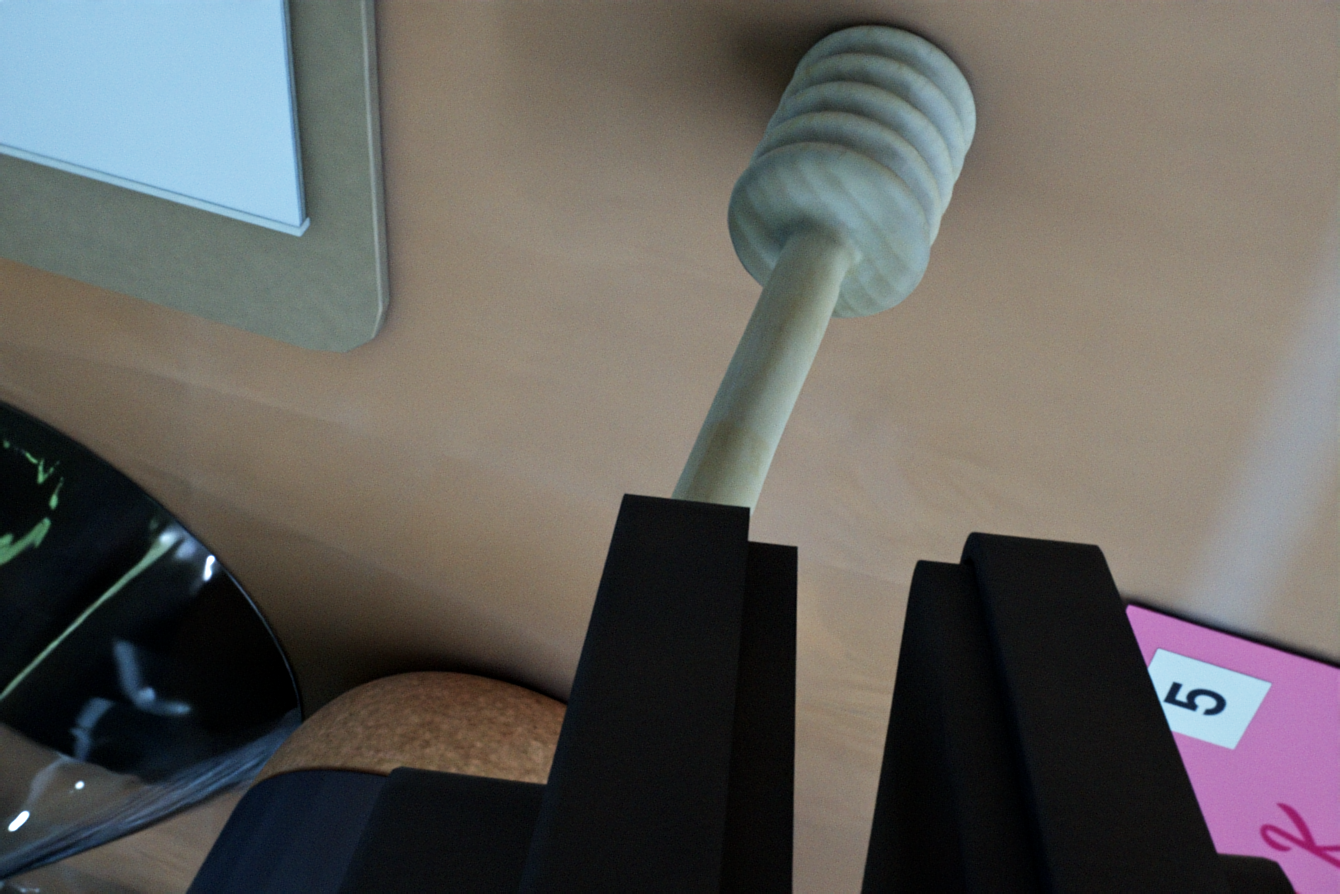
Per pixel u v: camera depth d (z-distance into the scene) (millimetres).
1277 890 61
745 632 61
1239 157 179
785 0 184
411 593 281
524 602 272
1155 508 216
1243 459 206
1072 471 217
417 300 233
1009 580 65
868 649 253
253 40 203
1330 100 171
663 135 201
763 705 57
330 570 284
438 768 263
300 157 216
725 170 202
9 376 277
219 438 269
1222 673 231
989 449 219
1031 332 204
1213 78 174
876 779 275
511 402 241
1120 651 60
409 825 60
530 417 242
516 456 249
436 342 238
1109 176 186
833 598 248
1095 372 205
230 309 242
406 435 254
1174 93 176
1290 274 186
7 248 249
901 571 240
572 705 53
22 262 250
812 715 269
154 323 255
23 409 282
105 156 225
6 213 243
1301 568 215
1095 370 205
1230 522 214
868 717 264
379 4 201
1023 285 200
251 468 272
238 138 215
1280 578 218
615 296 221
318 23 202
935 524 231
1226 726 238
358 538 275
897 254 168
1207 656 230
